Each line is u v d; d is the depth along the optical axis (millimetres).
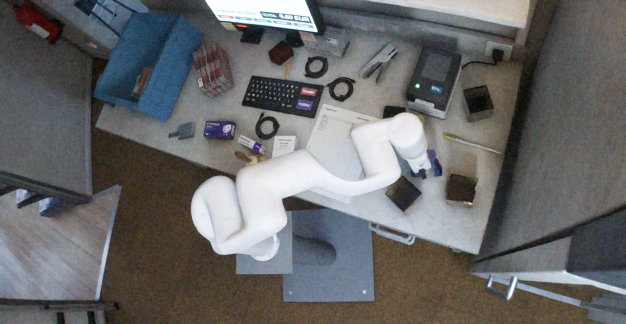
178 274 2412
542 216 573
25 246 2959
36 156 2363
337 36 1322
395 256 2053
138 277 2500
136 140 1596
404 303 1975
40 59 2600
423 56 1174
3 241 3091
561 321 1703
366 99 1327
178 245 2464
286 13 1148
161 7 1745
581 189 401
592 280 364
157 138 1561
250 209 760
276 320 2151
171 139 1536
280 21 1201
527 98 1201
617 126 322
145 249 2537
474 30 1174
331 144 1323
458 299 1898
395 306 1985
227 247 816
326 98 1373
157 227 2550
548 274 464
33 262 2878
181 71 1500
